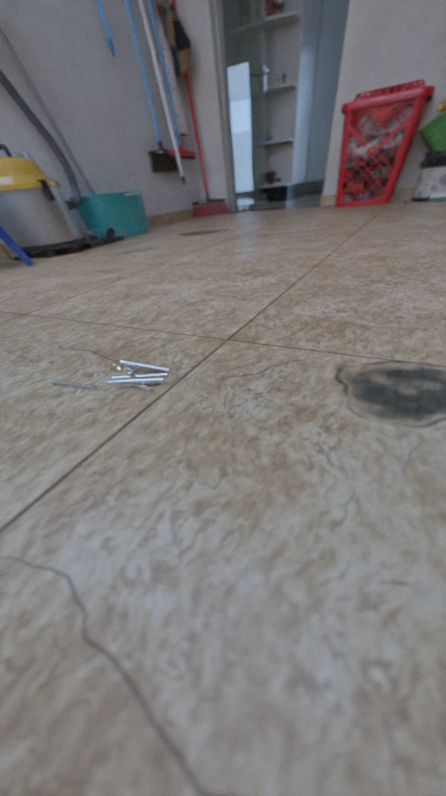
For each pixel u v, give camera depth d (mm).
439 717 119
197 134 2053
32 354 457
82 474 245
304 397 301
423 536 178
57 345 477
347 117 1582
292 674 134
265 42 2340
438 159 1563
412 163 1789
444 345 360
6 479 248
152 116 1775
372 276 619
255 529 192
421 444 236
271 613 154
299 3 2126
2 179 1083
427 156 1599
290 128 2693
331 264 735
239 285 661
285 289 604
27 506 225
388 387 302
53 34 1268
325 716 123
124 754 119
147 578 173
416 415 263
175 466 242
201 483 226
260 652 141
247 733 121
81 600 167
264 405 297
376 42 1490
